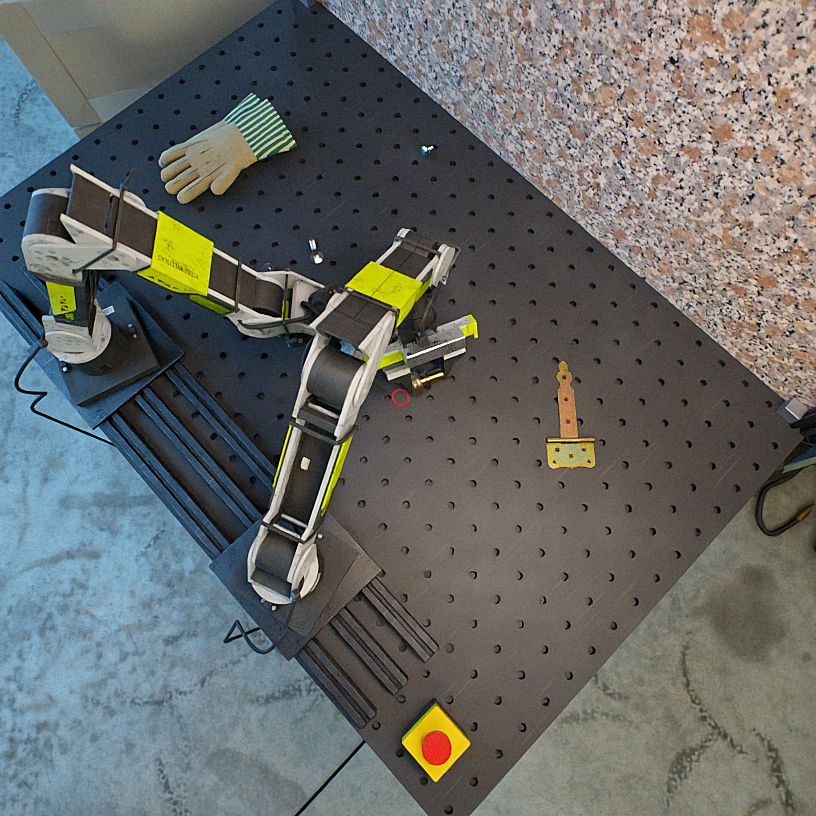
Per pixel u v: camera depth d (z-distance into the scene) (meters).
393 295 0.664
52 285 0.667
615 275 1.053
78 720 1.638
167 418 0.950
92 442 1.843
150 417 0.952
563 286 1.047
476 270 1.055
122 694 1.655
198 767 1.608
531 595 0.910
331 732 1.632
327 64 1.172
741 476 0.960
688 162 0.806
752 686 1.667
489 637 0.894
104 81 1.577
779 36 0.612
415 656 0.887
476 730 0.861
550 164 1.024
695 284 0.961
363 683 0.876
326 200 1.091
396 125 1.135
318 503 0.703
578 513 0.943
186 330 1.022
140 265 0.626
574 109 0.894
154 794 1.591
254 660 1.680
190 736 1.628
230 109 1.143
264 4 1.475
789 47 0.612
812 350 0.873
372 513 0.942
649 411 0.988
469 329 0.922
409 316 0.848
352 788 1.597
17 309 1.004
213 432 0.975
